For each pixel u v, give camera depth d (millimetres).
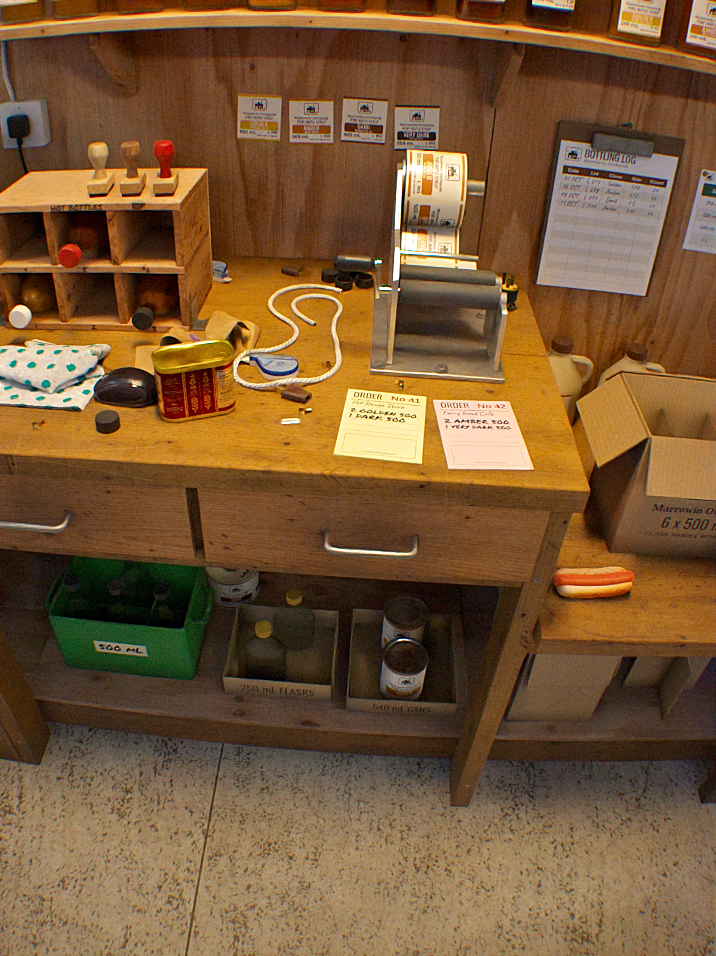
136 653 1451
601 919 1252
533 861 1355
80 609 1526
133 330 1111
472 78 1122
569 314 1392
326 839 1390
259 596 1695
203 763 1512
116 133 1210
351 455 886
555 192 1222
